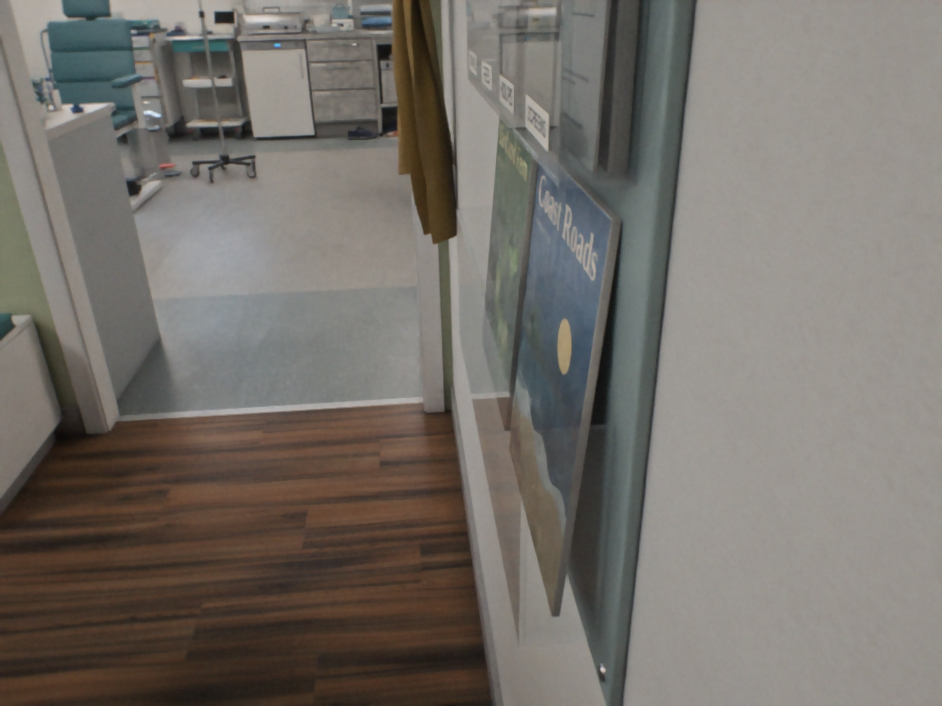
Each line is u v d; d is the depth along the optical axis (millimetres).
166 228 4395
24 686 1495
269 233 4260
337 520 1943
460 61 1421
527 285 608
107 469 2174
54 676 1515
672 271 343
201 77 7002
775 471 254
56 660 1552
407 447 2246
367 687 1476
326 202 4856
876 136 190
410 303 3270
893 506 191
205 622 1637
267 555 1828
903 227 181
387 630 1607
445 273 2229
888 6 182
